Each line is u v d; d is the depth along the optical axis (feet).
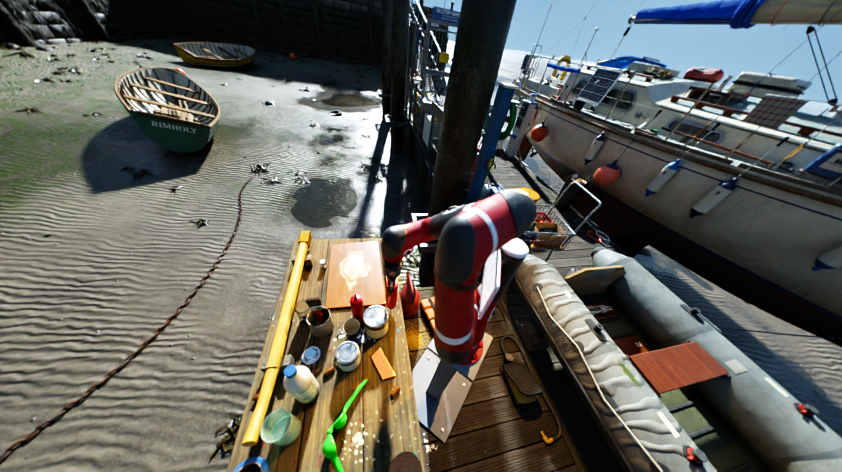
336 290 3.770
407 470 2.075
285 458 2.313
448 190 8.047
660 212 10.588
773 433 4.028
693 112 9.857
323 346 3.148
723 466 4.183
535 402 5.437
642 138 10.368
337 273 4.023
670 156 9.544
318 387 2.714
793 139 7.725
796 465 3.797
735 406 4.422
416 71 19.457
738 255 8.968
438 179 8.011
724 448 4.398
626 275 6.328
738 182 8.091
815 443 3.749
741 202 8.172
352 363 2.806
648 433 3.520
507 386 5.549
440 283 1.514
